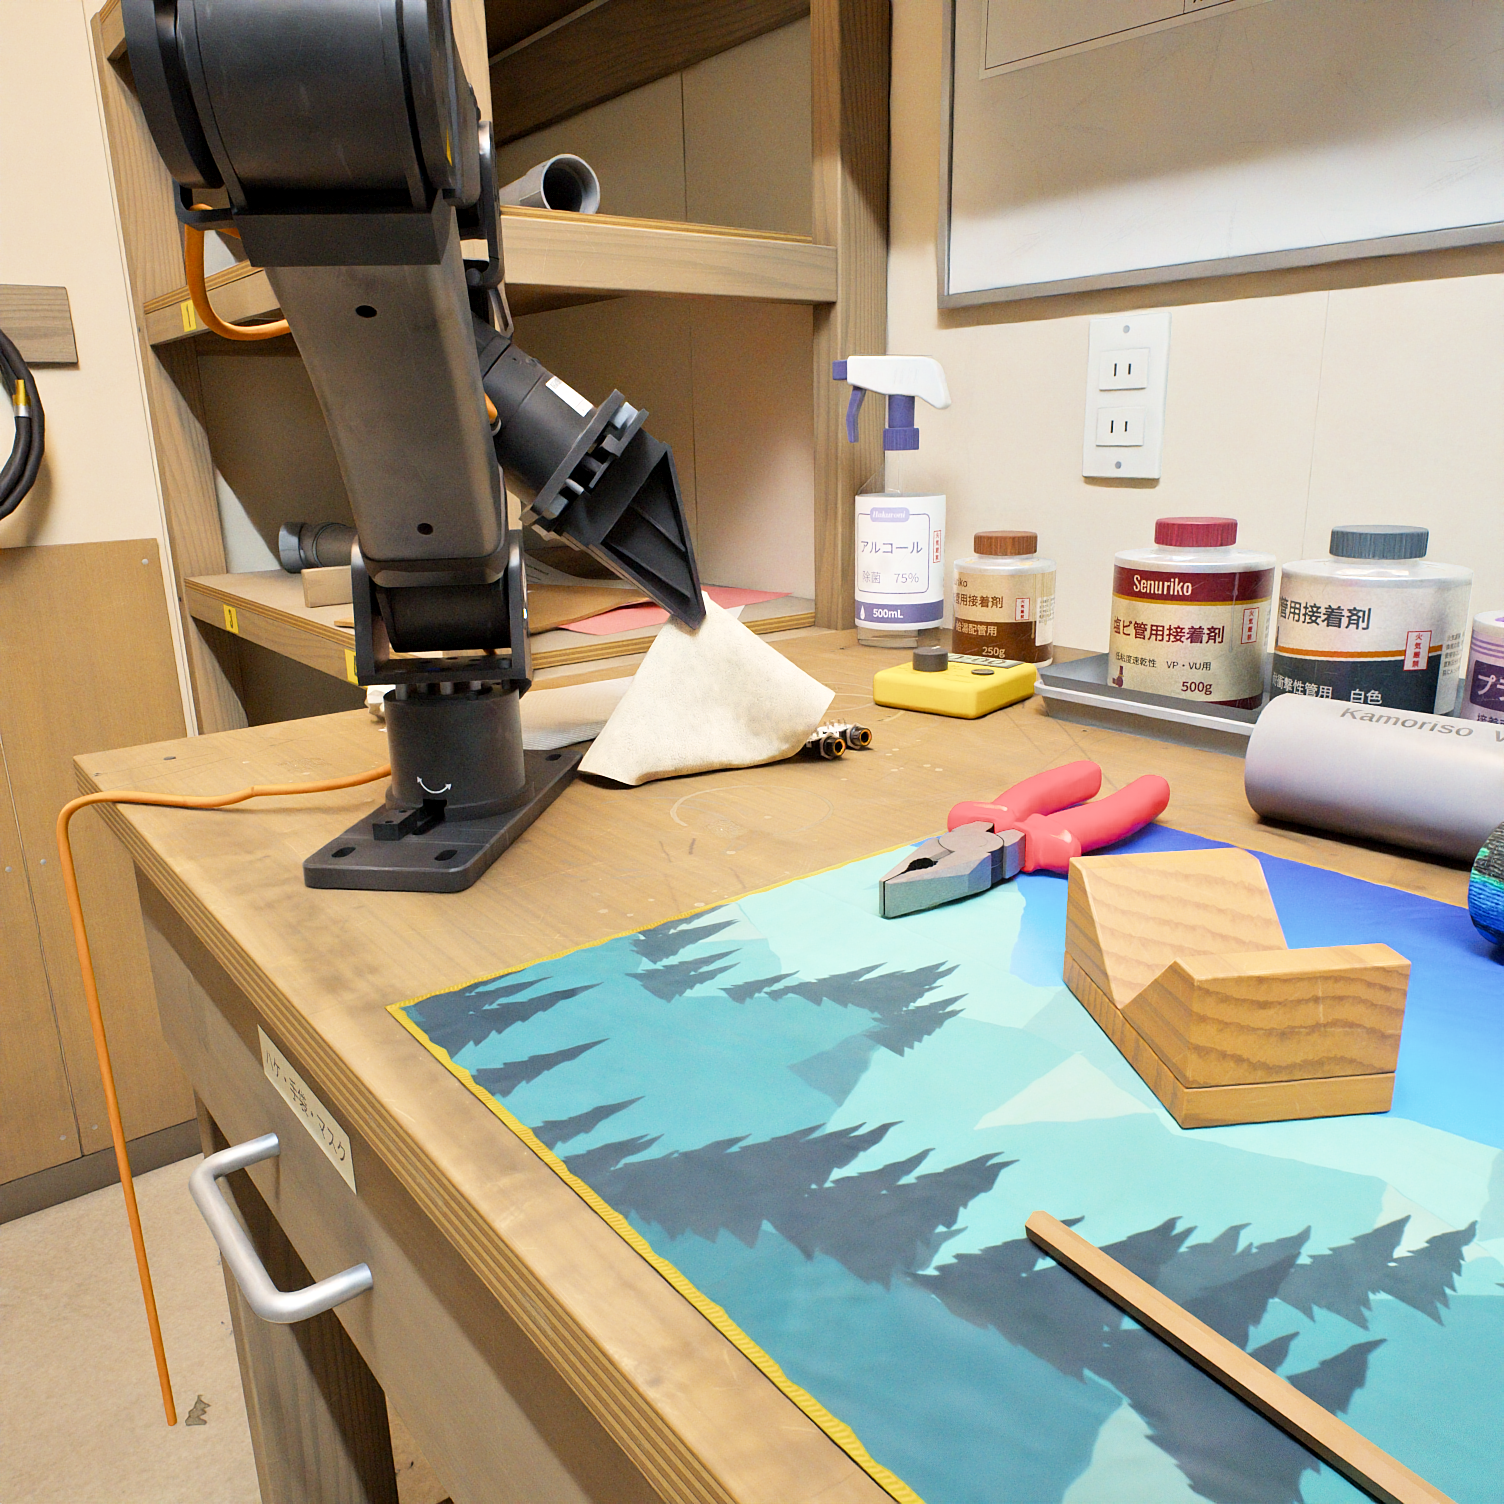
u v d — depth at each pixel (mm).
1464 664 761
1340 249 761
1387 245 739
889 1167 307
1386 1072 321
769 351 1235
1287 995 311
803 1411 233
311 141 328
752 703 653
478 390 459
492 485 500
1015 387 998
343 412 448
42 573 1507
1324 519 814
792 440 1232
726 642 651
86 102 1445
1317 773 523
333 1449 864
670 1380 242
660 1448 238
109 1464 1247
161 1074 1723
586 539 607
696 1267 272
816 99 1030
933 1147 315
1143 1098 335
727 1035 376
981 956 426
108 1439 1278
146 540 1572
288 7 309
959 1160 309
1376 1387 234
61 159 1441
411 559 518
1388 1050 319
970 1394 235
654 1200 296
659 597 633
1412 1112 326
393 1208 399
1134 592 734
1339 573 647
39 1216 1648
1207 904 378
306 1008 402
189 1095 1754
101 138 1461
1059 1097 337
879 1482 216
